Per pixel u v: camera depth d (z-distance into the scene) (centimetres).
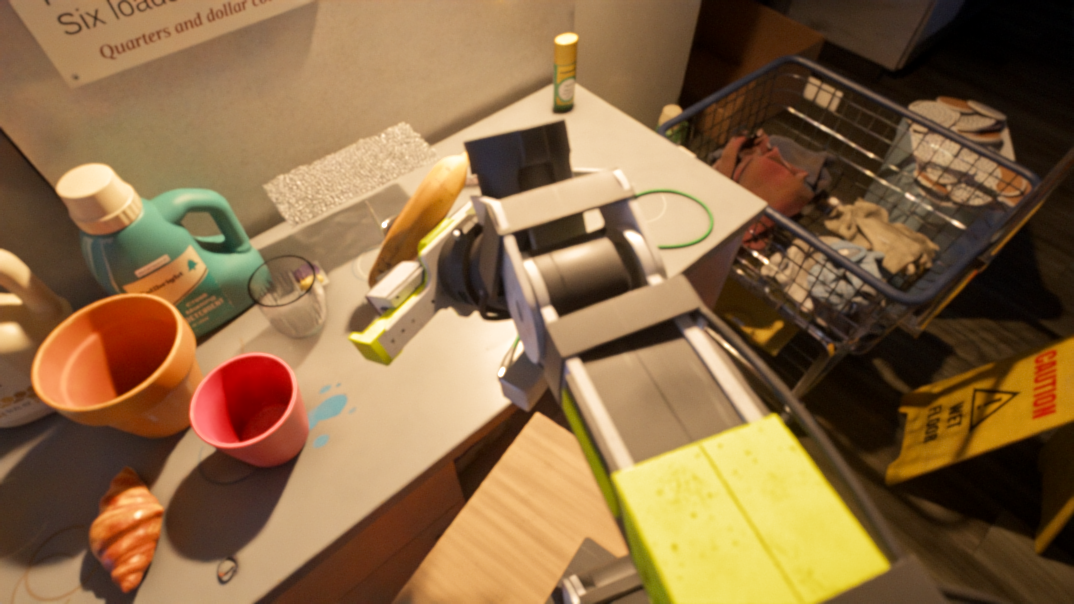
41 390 57.0
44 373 59.1
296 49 75.9
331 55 79.6
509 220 28.1
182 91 69.8
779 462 21.0
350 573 72.1
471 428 67.9
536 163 31.5
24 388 64.5
